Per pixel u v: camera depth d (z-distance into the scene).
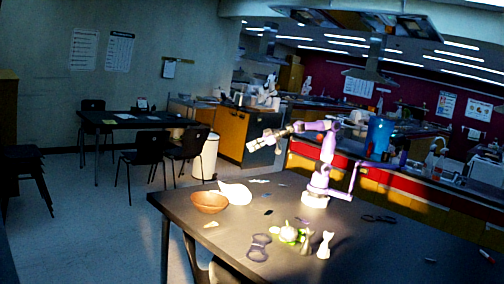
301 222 1.523
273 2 4.696
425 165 2.838
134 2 4.294
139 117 3.879
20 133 3.506
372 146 3.490
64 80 3.842
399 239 1.494
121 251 2.358
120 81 4.535
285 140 7.946
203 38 5.470
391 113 7.460
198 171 4.293
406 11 3.457
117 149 4.794
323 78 13.177
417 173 2.901
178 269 2.337
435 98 10.374
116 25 4.203
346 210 1.768
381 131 3.424
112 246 2.387
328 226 1.528
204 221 1.349
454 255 1.379
